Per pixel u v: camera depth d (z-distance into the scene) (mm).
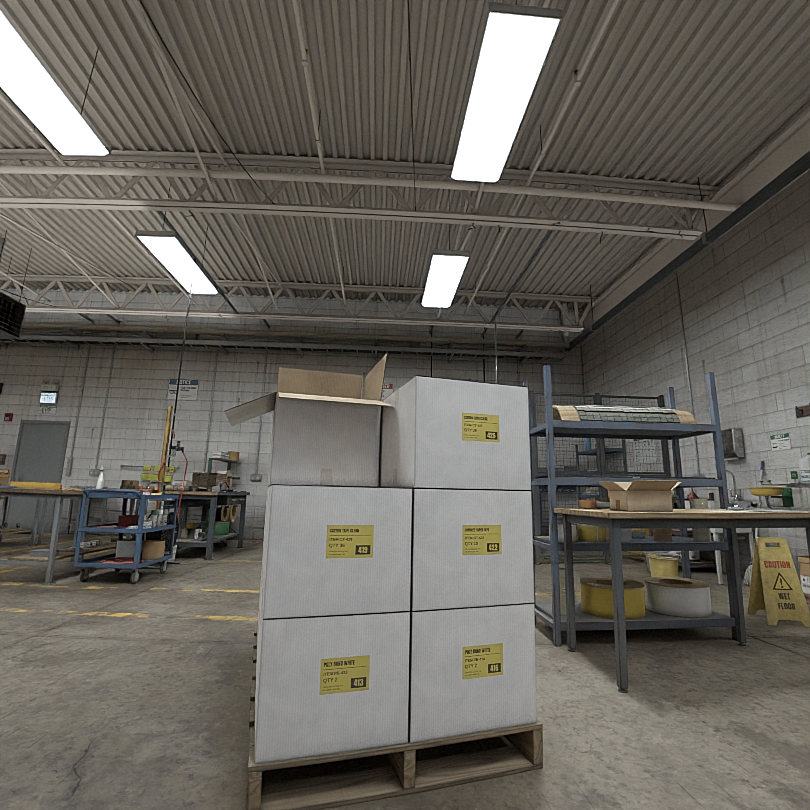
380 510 1470
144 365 8858
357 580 1405
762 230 4858
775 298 4681
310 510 1402
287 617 1325
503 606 1536
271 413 8818
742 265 5149
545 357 9400
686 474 6051
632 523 2208
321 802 1248
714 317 5603
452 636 1460
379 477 1979
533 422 6417
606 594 2860
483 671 1468
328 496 1428
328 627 1353
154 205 5209
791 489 4421
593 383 8891
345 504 1439
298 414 1909
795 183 4429
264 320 8778
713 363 5604
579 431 3368
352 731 1316
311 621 1342
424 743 1359
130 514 5339
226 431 8694
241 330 8764
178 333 9033
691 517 2184
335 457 1922
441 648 1442
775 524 2250
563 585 2942
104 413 8606
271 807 1218
